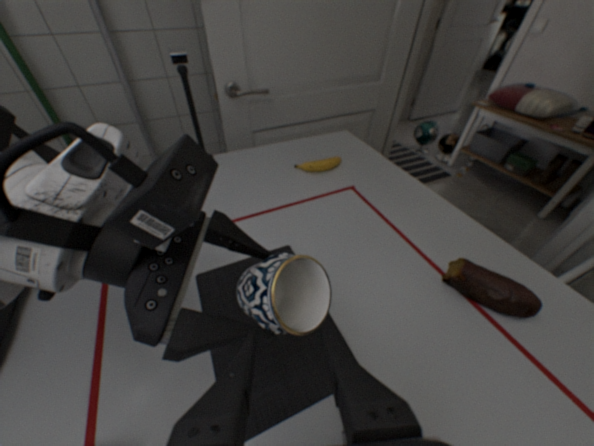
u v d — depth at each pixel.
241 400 0.133
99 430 0.346
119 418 0.356
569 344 0.433
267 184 0.773
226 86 0.936
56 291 0.182
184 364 0.406
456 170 2.492
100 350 0.421
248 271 0.273
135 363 0.407
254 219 0.658
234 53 0.882
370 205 0.702
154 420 0.354
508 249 0.588
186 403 0.369
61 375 0.394
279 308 0.295
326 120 1.217
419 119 3.436
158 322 0.179
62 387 0.382
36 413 0.359
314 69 1.034
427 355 0.418
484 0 2.744
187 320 0.189
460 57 3.092
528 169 2.016
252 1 0.815
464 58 3.128
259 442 0.338
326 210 0.686
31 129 0.931
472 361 0.412
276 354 0.416
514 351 0.424
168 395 0.376
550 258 0.893
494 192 2.230
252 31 0.866
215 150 1.273
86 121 0.984
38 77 0.856
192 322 0.190
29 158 0.253
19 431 0.345
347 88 1.150
